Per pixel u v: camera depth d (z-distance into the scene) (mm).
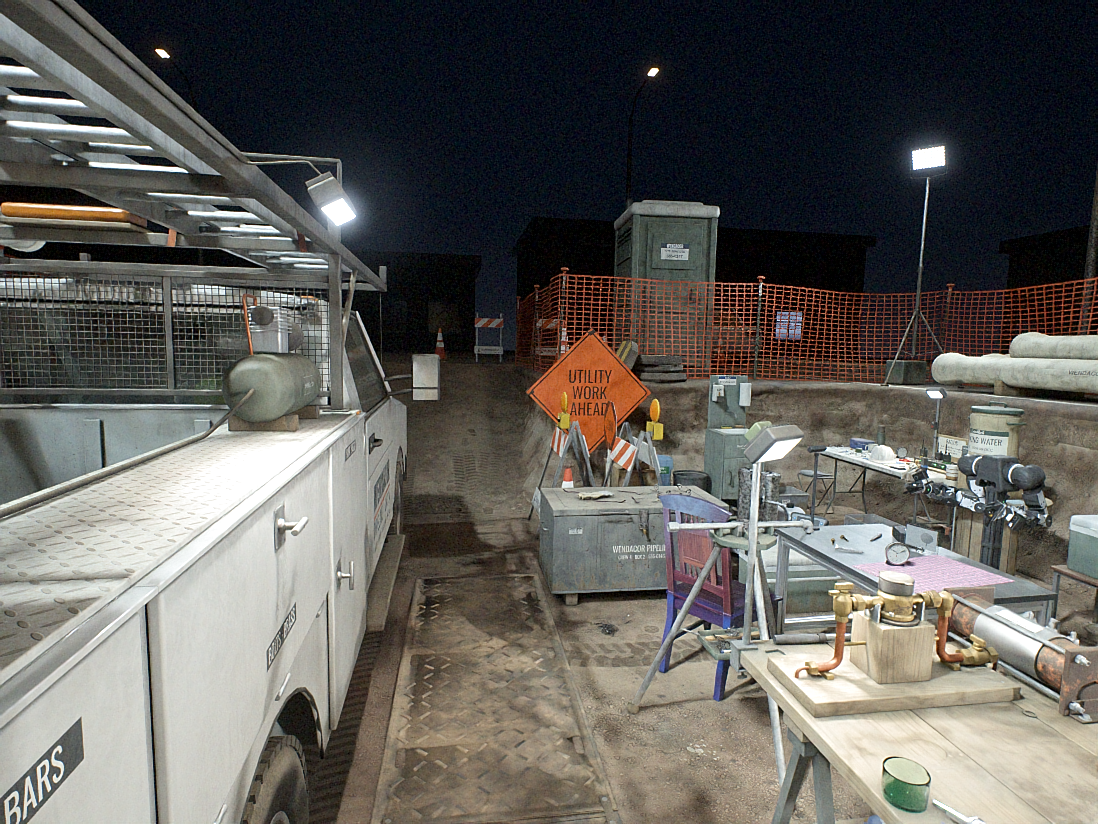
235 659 1050
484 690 3126
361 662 3378
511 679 3227
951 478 4813
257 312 1917
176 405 2558
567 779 2498
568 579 4136
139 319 2395
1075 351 5805
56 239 2303
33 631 606
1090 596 4432
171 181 1471
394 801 2357
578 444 5933
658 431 4959
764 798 2423
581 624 3900
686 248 7962
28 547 843
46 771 556
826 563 3058
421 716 2892
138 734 723
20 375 2353
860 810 2372
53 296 2447
